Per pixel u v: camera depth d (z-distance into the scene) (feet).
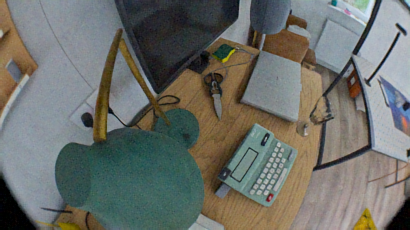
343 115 3.479
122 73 1.170
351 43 3.657
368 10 2.647
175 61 1.064
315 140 1.113
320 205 1.634
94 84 0.912
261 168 0.940
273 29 2.189
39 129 0.402
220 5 1.332
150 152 0.251
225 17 1.547
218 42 2.425
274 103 1.418
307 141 1.126
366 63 1.983
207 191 0.894
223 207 0.780
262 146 1.023
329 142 2.939
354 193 1.340
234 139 1.245
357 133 2.799
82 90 0.809
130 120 1.450
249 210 0.737
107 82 0.336
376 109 1.121
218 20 1.426
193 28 1.101
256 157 0.959
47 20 0.384
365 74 1.724
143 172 0.196
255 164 0.918
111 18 0.865
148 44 0.763
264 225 0.601
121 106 1.270
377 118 1.006
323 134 2.596
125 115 1.356
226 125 1.357
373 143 0.804
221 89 1.640
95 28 0.771
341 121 3.335
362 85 1.614
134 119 1.511
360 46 1.972
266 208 0.725
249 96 1.505
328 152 2.722
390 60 1.400
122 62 1.131
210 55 2.167
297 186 0.815
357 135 2.746
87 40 0.743
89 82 0.860
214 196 0.859
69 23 0.557
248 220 0.665
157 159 0.245
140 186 0.169
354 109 3.527
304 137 1.165
